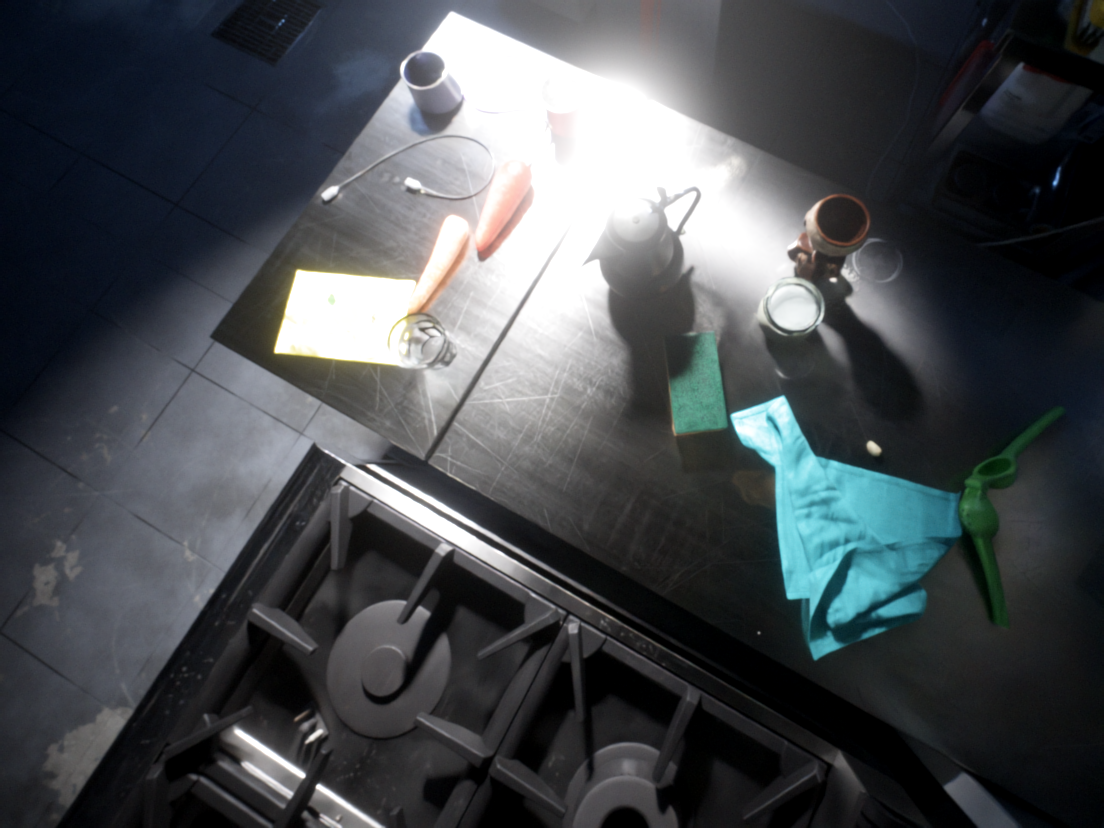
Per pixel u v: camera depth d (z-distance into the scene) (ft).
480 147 3.406
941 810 2.680
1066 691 2.634
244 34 6.911
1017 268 3.173
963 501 2.747
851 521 2.779
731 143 3.395
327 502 2.789
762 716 2.553
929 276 3.166
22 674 5.116
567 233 3.306
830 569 2.684
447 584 2.865
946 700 2.630
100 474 5.568
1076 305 3.114
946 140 4.715
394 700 2.716
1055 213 5.333
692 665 2.609
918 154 5.755
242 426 5.676
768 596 2.752
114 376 5.820
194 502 5.491
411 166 3.379
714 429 2.809
